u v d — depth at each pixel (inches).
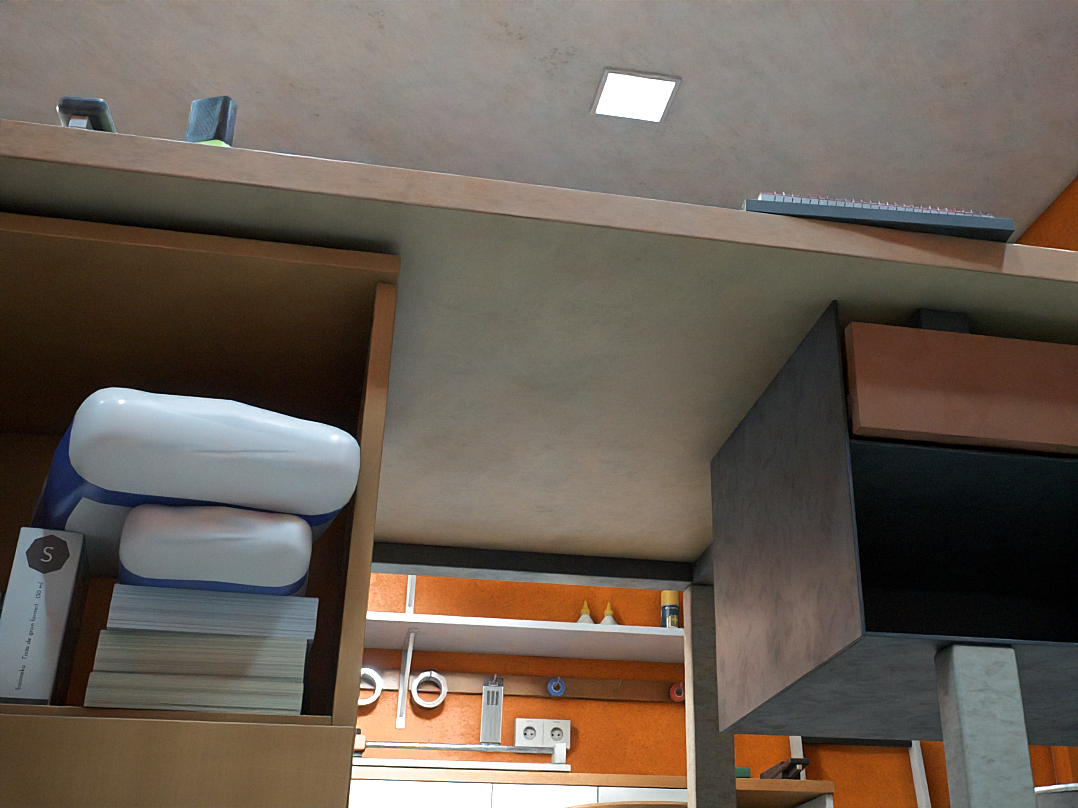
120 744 36.23
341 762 37.32
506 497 67.74
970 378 48.40
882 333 48.43
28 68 161.75
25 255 43.83
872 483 50.49
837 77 164.80
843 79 165.16
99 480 37.72
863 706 53.16
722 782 71.97
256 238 45.52
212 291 46.07
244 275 45.12
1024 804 42.28
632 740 162.51
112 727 36.38
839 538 46.48
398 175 44.12
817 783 141.64
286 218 44.42
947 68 163.47
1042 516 53.94
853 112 171.12
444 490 66.78
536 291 48.96
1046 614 63.91
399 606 163.59
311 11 153.24
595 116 171.34
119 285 45.64
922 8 153.81
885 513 53.44
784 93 167.51
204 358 50.61
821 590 47.62
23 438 56.66
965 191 187.53
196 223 44.64
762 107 170.01
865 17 155.08
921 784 165.29
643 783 137.42
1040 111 171.32
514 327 51.44
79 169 41.80
